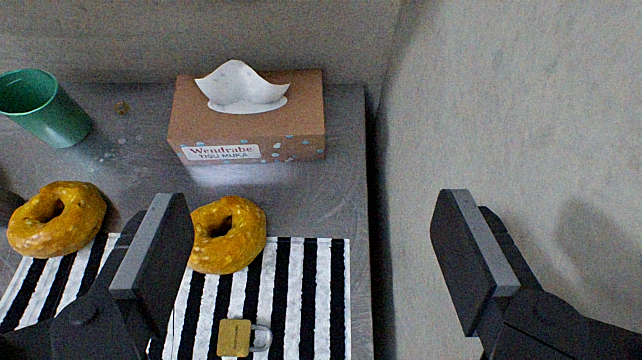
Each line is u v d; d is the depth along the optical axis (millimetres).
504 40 192
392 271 485
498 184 194
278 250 482
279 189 526
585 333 73
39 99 570
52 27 539
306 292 457
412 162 385
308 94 510
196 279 470
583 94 134
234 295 459
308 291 457
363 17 495
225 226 485
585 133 132
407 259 399
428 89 332
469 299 93
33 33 553
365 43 534
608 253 122
